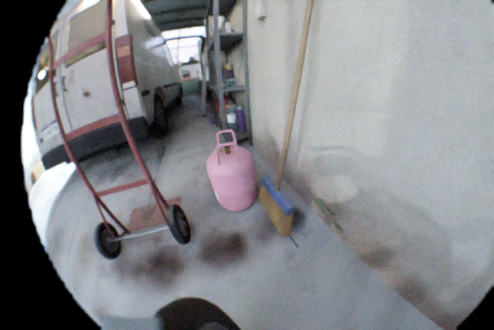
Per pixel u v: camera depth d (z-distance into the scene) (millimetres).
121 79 718
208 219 685
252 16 815
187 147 1391
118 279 256
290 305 346
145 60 981
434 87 202
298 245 580
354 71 375
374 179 402
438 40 154
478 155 134
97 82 588
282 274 460
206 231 619
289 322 287
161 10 2066
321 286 405
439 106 203
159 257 441
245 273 458
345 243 567
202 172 1041
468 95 137
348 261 486
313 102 571
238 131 1450
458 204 176
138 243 464
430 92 213
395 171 334
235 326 205
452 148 191
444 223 205
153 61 1235
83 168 862
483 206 113
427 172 252
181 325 76
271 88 845
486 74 85
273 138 989
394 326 178
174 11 2272
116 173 910
